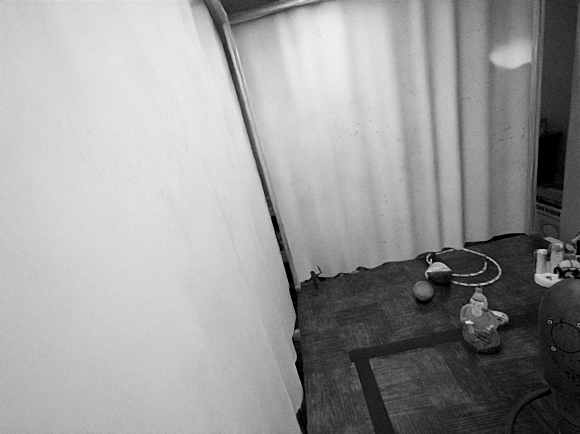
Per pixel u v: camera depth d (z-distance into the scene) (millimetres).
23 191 118
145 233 208
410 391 620
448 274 885
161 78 315
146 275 194
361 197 1012
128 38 275
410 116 940
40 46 149
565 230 1227
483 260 964
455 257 1037
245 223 526
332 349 780
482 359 648
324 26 849
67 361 124
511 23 866
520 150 983
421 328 773
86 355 132
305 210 1043
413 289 872
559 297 264
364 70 890
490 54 884
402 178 990
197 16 604
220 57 693
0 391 102
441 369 649
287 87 895
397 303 887
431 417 561
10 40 130
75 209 142
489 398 568
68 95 161
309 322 904
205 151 441
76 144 157
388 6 826
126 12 277
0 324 105
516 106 942
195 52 504
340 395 650
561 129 2084
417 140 970
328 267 1104
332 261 1099
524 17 854
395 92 900
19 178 118
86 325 134
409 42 870
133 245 187
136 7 295
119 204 183
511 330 699
